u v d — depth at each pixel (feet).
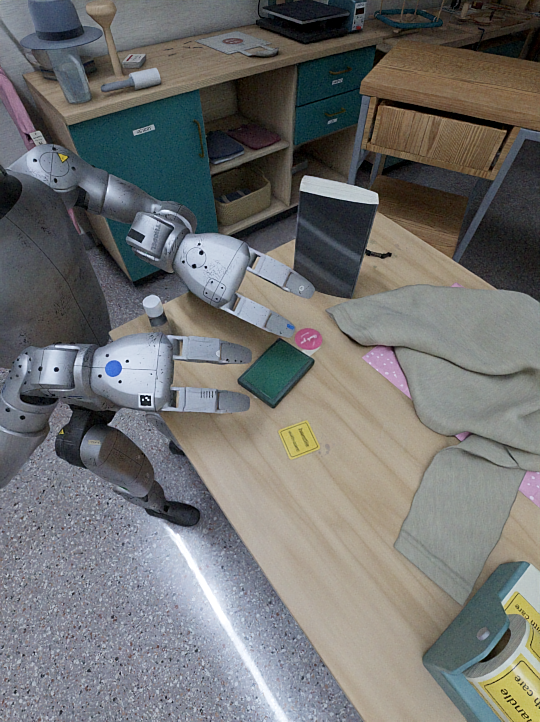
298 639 3.514
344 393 1.664
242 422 1.580
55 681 3.300
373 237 2.314
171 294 6.181
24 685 3.275
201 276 1.382
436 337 1.688
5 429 1.292
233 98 6.584
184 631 3.545
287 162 6.433
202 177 5.437
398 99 3.318
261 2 5.769
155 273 6.346
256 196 6.681
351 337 1.841
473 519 1.343
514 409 1.428
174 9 5.135
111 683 3.302
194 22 5.403
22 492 4.296
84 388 1.200
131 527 4.092
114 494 4.299
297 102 5.582
